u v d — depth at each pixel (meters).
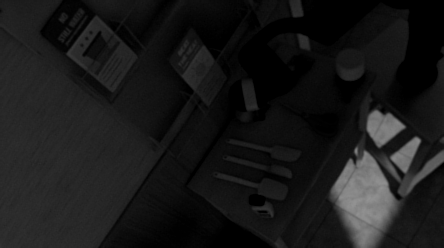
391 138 1.498
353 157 1.586
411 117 0.932
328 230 1.562
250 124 1.122
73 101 0.748
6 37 0.583
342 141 1.270
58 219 0.899
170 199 1.185
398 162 1.451
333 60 1.013
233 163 1.117
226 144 1.152
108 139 0.873
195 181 1.176
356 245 1.466
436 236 1.273
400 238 1.360
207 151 1.188
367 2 0.567
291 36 1.192
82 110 0.776
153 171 1.043
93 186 0.922
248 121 1.103
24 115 0.688
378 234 1.422
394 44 1.017
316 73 1.036
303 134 1.009
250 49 0.705
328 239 1.550
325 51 1.822
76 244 0.996
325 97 0.998
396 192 1.423
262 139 1.083
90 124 0.811
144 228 1.170
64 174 0.836
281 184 0.989
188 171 1.172
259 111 0.907
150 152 1.005
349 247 1.482
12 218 0.799
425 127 0.901
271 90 0.707
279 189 0.991
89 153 0.855
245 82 0.731
